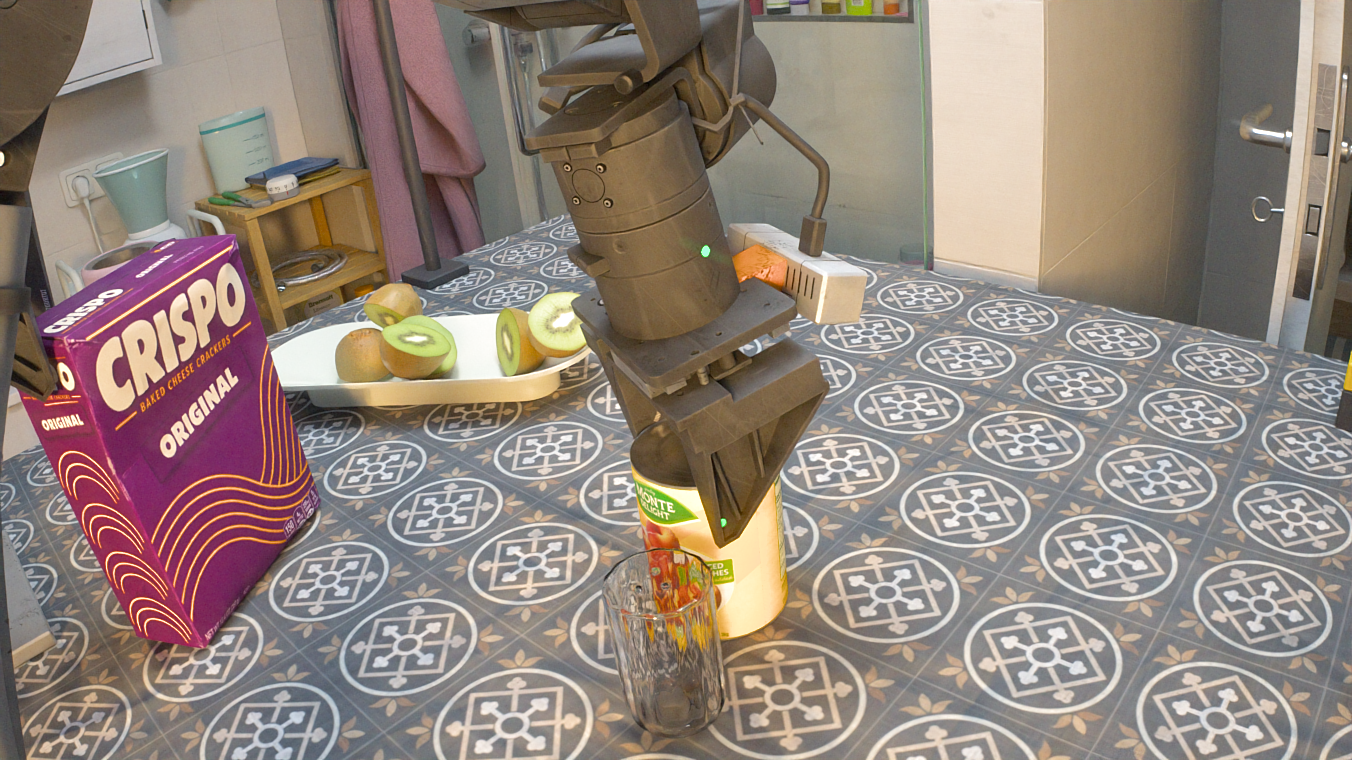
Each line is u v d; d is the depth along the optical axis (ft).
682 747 1.368
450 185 5.268
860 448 2.091
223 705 1.504
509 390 2.452
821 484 1.979
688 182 1.226
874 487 1.946
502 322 2.506
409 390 2.491
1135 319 2.538
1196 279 5.390
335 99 6.114
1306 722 1.202
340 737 1.430
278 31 6.249
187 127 5.929
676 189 1.214
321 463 2.276
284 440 1.936
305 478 2.010
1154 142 4.005
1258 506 1.701
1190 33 4.226
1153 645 1.420
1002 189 3.111
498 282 3.348
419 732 1.434
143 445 1.522
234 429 1.771
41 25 0.446
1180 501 1.759
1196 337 2.397
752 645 1.560
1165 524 1.701
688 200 1.233
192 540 1.620
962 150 3.154
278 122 6.458
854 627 1.570
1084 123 3.208
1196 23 4.298
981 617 1.550
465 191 5.334
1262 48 4.682
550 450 2.226
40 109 0.458
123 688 1.545
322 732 1.441
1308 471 1.776
